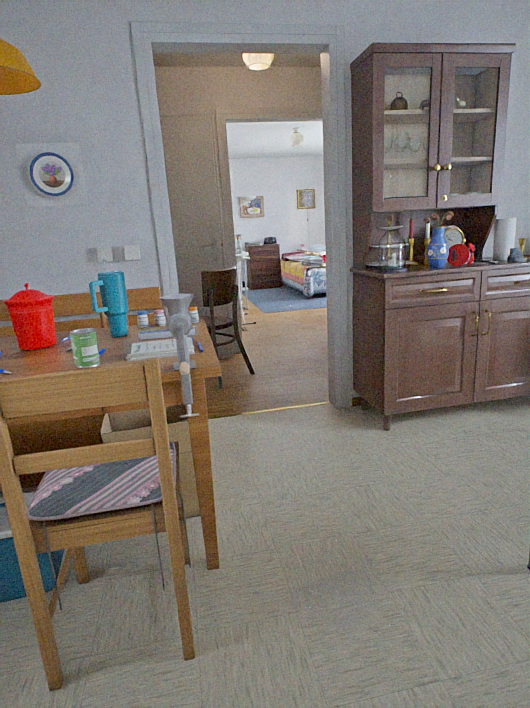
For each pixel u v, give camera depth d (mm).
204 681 1211
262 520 1859
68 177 2306
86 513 1147
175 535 1165
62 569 1376
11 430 2138
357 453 2352
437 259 2363
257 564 1618
